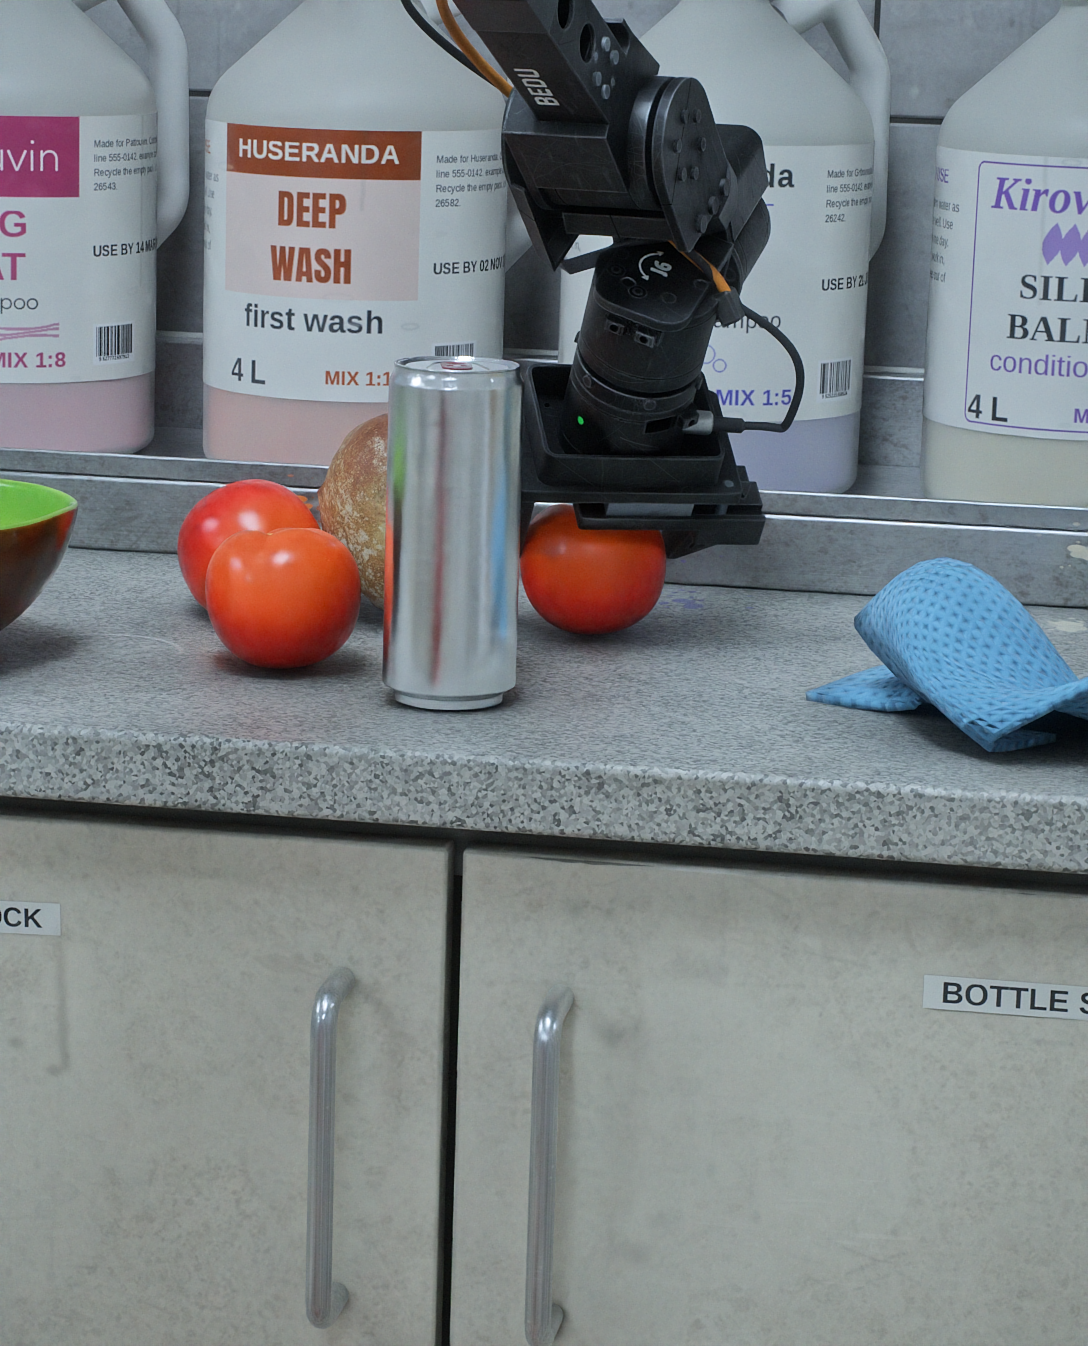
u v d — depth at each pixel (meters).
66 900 1.486
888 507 1.782
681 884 1.439
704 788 1.409
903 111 1.954
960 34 1.941
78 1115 1.505
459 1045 1.470
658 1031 1.453
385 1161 1.485
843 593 1.796
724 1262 1.468
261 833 1.468
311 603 1.539
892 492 1.873
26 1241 1.520
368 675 1.569
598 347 1.555
